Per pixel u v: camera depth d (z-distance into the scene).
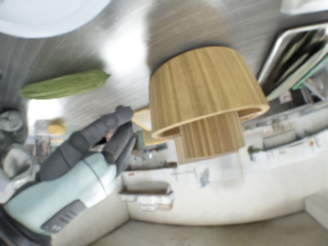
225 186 2.397
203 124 0.204
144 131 0.619
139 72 0.229
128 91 0.290
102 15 0.112
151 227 2.680
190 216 2.567
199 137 0.205
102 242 2.065
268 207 1.892
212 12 0.127
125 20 0.125
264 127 2.259
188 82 0.170
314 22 0.114
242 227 1.904
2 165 0.181
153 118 0.218
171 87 0.184
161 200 2.645
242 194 2.203
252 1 0.108
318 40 0.127
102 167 0.100
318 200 1.271
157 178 3.120
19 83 0.162
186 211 2.635
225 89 0.151
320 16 0.103
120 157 0.132
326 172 1.448
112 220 2.747
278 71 0.255
